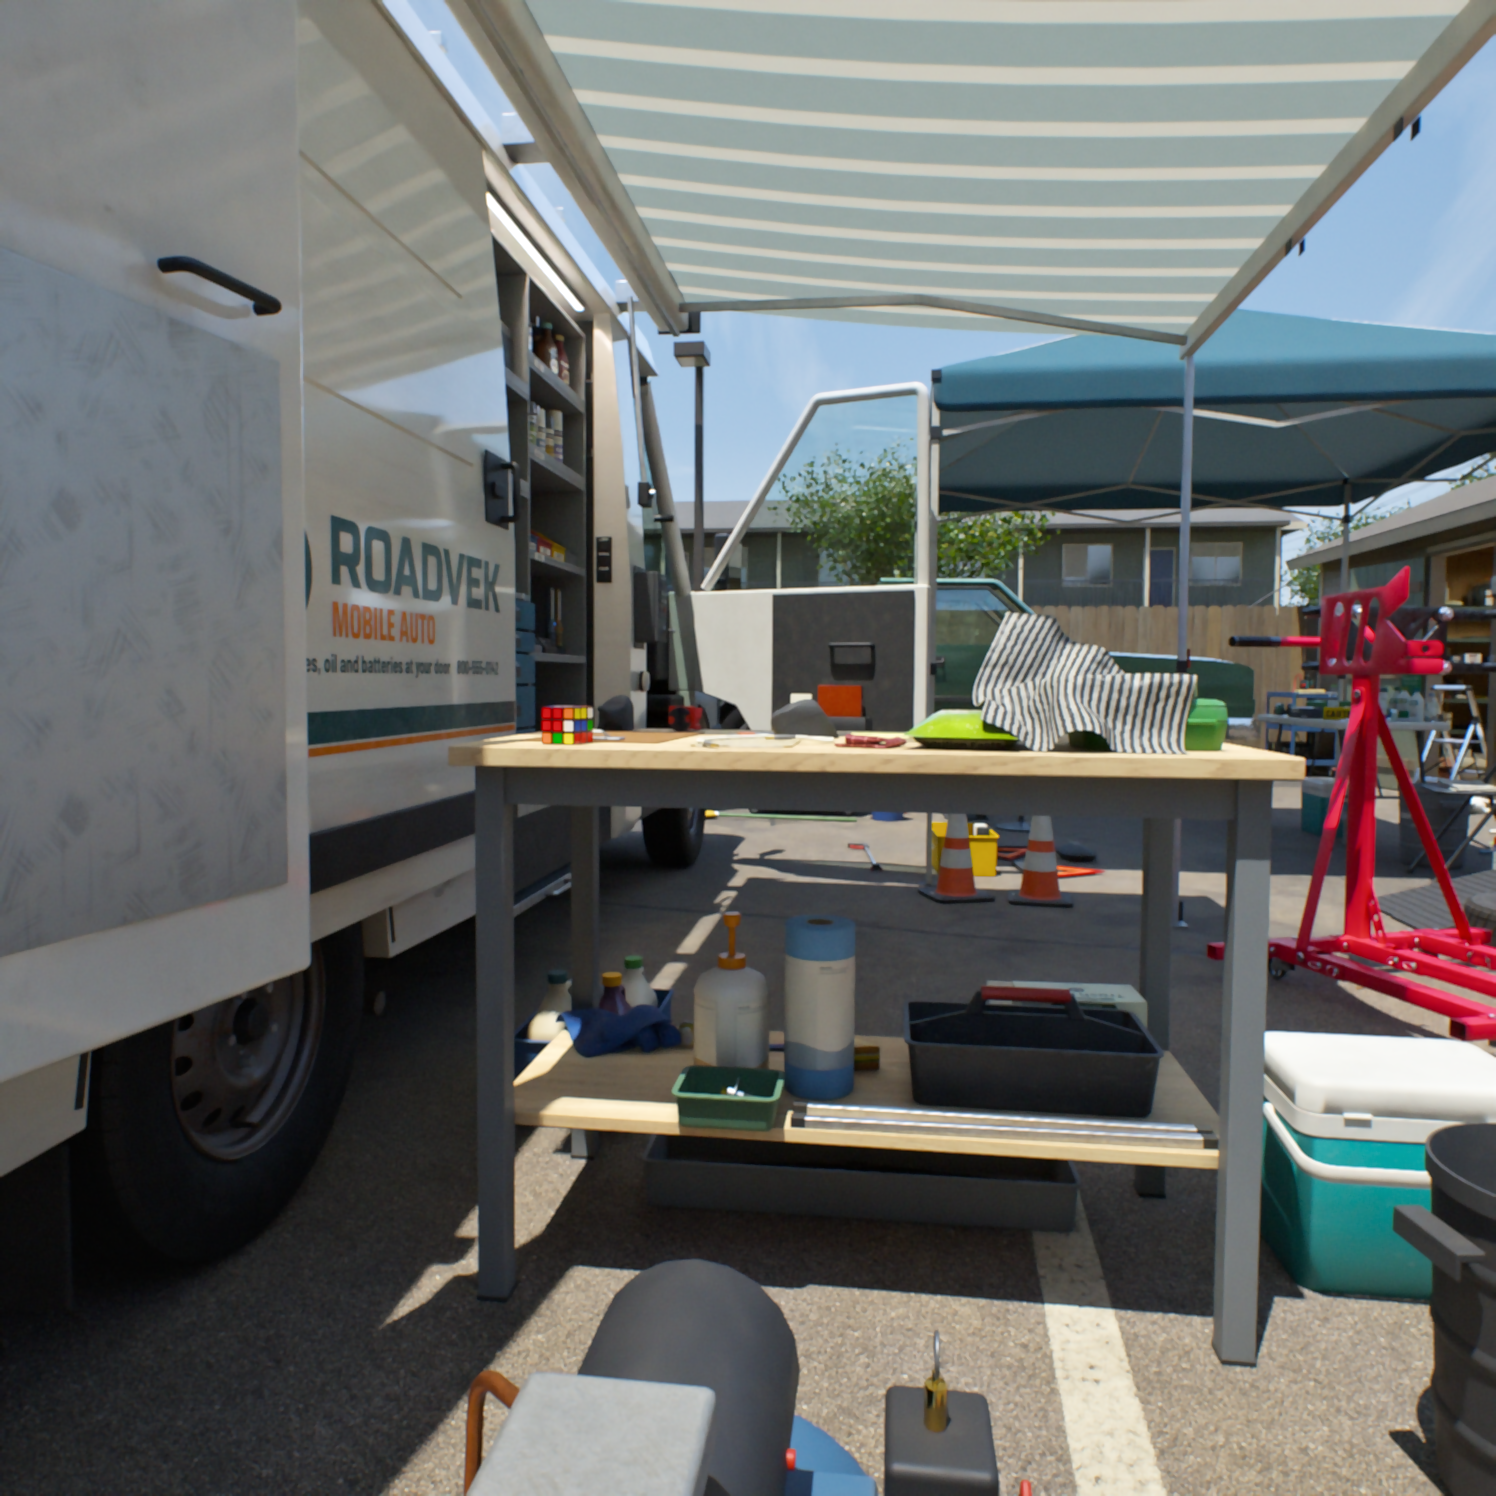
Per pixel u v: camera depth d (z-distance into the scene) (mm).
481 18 2248
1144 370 4783
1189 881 5155
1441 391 4626
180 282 1180
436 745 2268
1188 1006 3170
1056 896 4621
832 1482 763
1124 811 1499
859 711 4877
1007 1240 1839
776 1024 2983
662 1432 507
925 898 4717
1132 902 4657
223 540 1237
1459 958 3404
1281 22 2188
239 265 1264
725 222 3475
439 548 2271
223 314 1241
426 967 3548
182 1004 1203
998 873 5339
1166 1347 1546
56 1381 1457
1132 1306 1647
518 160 3021
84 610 1064
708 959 3670
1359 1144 1663
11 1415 1390
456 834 2365
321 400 1807
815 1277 1722
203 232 1210
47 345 1020
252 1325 1586
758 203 3289
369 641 1969
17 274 989
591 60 2623
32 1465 1302
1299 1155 1651
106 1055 1466
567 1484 474
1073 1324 1600
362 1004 2159
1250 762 1436
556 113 2730
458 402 2389
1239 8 2151
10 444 986
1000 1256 1788
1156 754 1483
